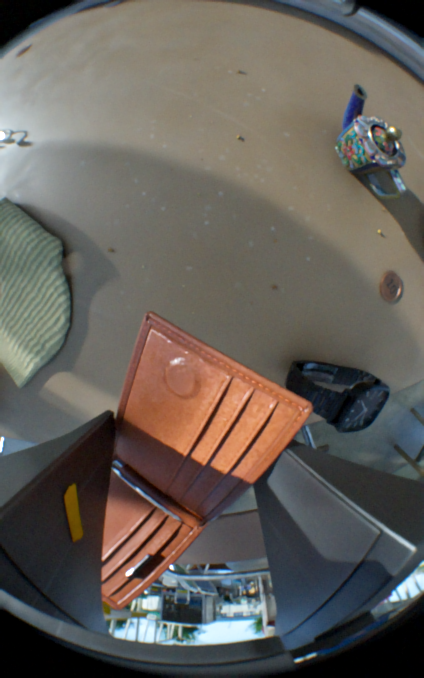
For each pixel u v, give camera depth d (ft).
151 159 0.361
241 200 0.397
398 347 0.512
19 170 0.328
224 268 0.443
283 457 0.175
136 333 0.485
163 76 0.275
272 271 0.445
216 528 1.238
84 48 0.174
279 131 0.340
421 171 0.335
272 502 0.176
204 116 0.328
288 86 0.287
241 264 0.440
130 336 0.487
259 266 0.442
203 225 0.413
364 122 0.222
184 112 0.322
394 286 0.449
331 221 0.408
